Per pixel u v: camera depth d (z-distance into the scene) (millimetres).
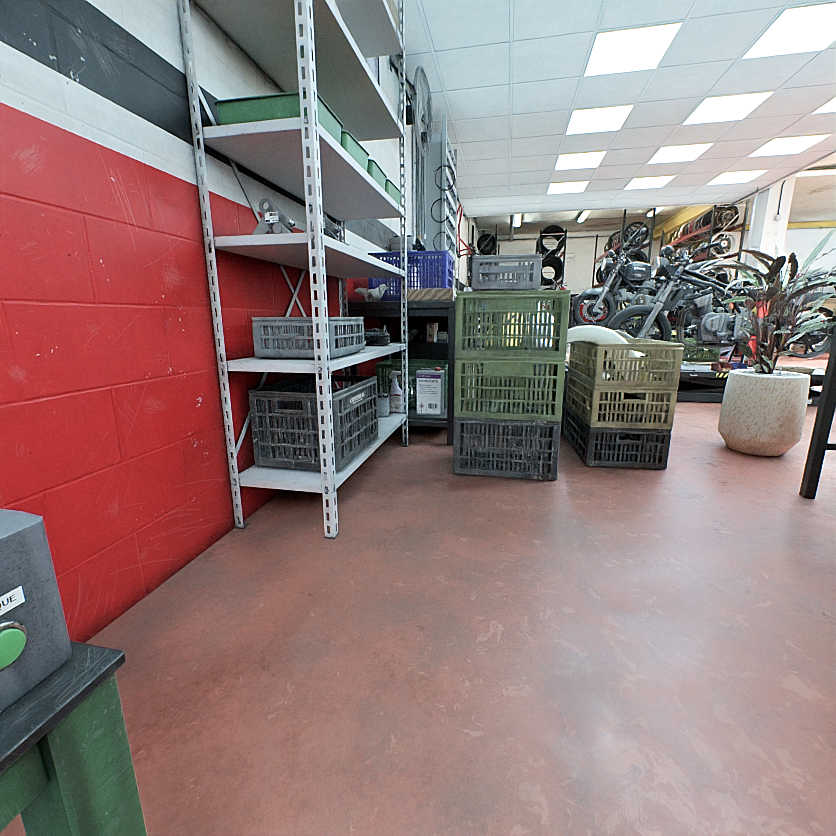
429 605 1143
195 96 1246
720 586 1221
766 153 5320
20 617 270
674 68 3513
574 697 865
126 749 330
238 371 1548
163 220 1185
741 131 4705
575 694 872
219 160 1399
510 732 793
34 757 273
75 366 961
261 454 1622
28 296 861
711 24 2984
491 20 2942
